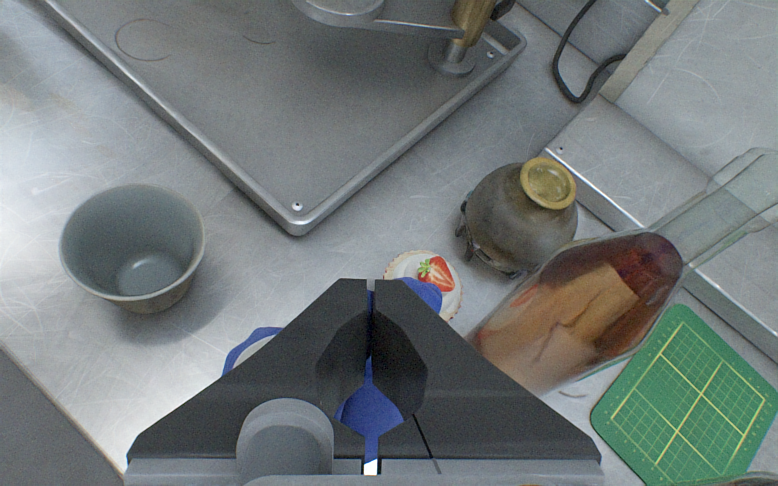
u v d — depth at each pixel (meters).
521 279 0.513
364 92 0.566
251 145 0.502
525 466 0.098
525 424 0.107
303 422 0.089
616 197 0.553
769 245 0.576
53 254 0.417
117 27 0.528
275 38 0.571
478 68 0.626
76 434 1.104
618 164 0.577
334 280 0.465
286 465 0.080
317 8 0.500
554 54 0.687
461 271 0.501
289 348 0.129
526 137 0.604
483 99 0.616
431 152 0.559
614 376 0.488
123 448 0.368
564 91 0.651
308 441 0.087
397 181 0.531
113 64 0.477
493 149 0.583
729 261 0.550
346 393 0.152
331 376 0.138
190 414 0.105
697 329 0.534
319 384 0.129
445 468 0.096
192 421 0.103
